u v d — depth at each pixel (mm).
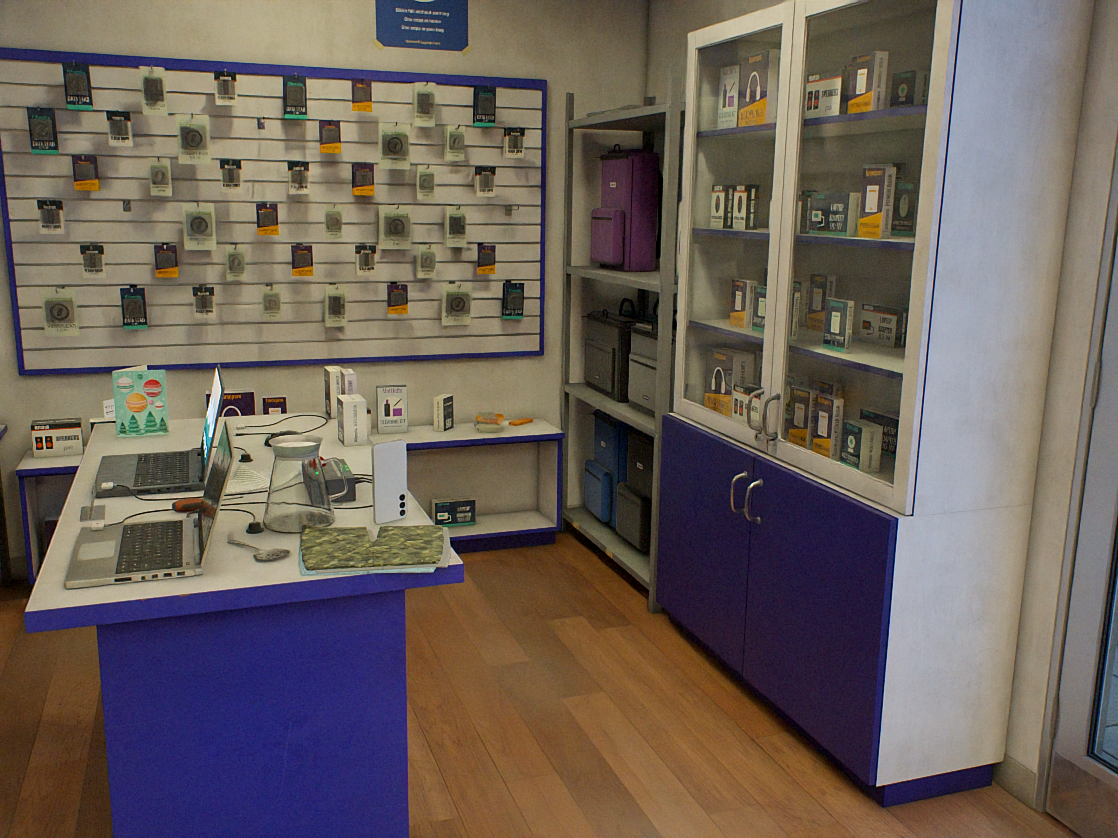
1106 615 2305
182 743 1819
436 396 4184
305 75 3844
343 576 1763
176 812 1841
